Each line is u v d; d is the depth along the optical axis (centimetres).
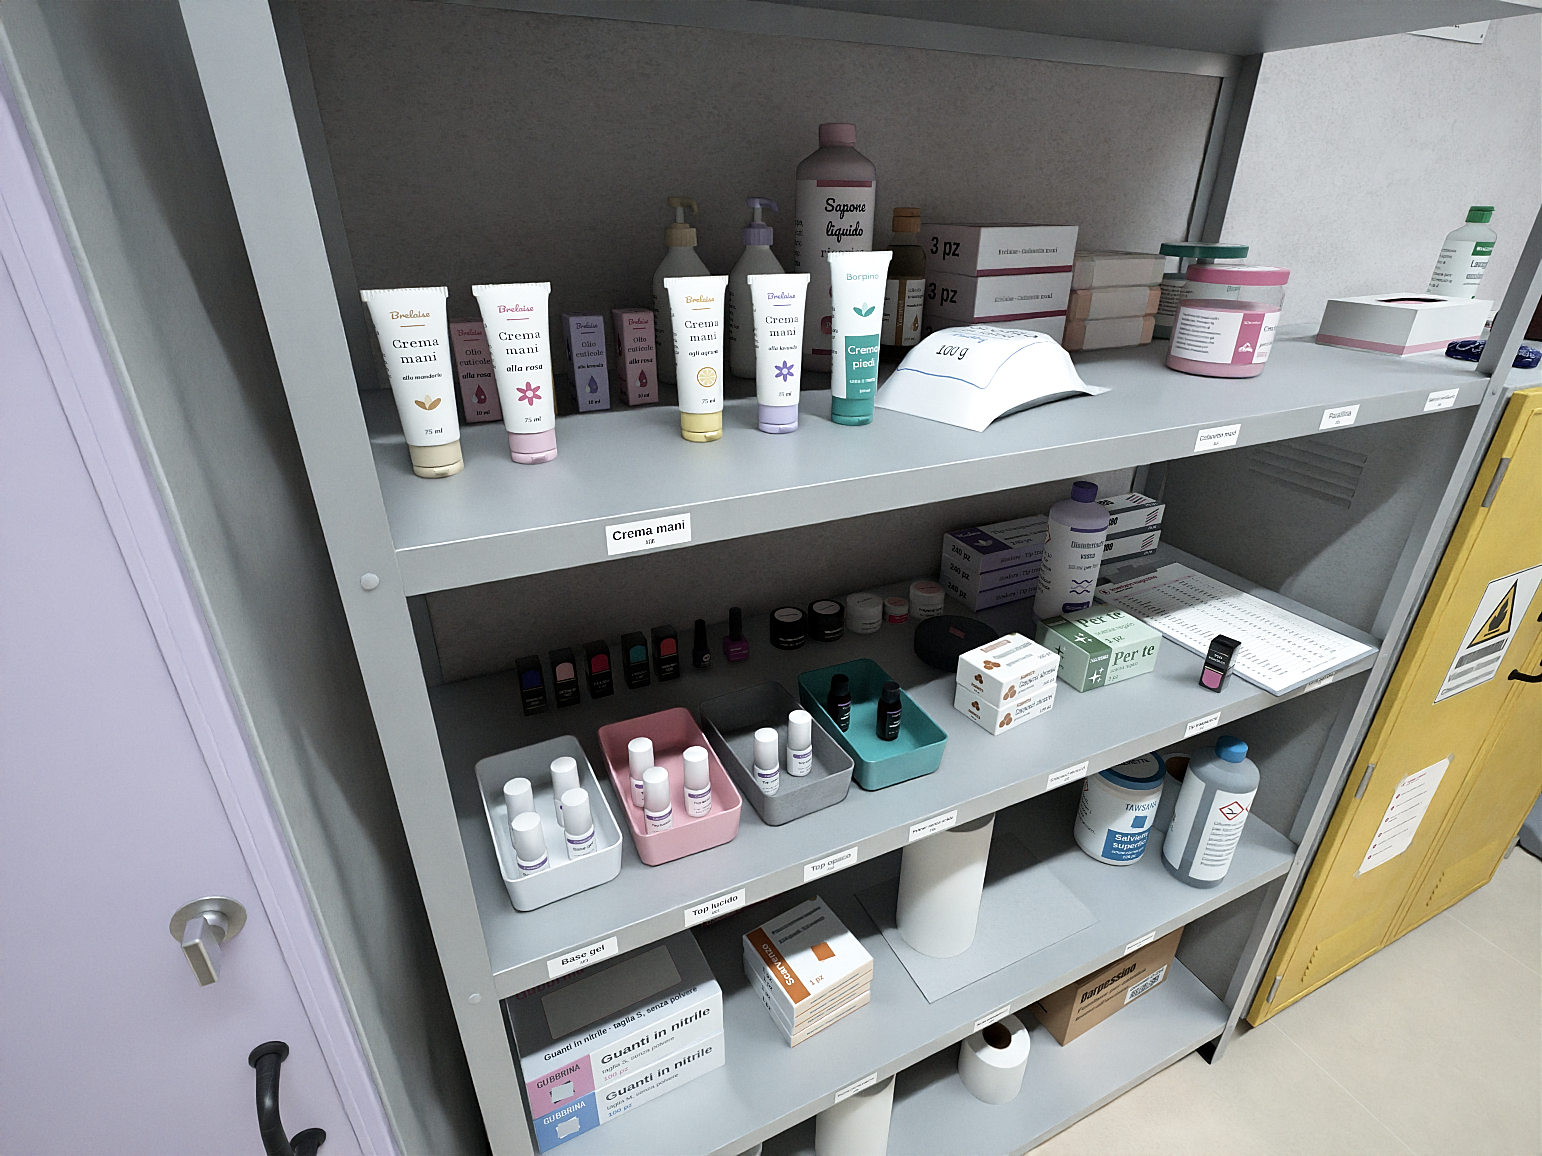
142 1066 43.8
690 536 52.1
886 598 110.7
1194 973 154.3
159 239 41.9
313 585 68.7
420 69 70.9
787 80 84.9
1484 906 177.1
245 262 67.7
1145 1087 140.7
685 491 53.2
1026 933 108.3
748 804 77.2
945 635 102.0
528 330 54.8
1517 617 118.4
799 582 113.5
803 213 81.6
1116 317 100.5
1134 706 92.4
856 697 93.0
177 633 35.7
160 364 37.6
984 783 80.2
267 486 57.3
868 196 80.7
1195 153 113.1
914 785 79.8
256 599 47.0
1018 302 90.4
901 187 95.6
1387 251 140.9
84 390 30.8
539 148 77.5
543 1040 81.8
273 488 59.5
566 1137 84.1
